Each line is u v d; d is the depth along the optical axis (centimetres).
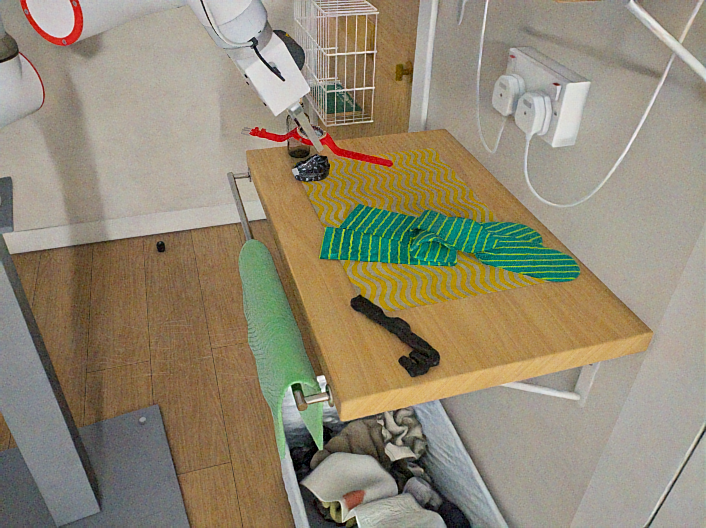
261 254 84.8
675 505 73.9
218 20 73.3
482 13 97.9
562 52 80.2
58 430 128.6
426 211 88.5
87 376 185.2
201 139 231.5
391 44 138.0
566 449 94.5
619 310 74.8
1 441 165.5
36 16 65.8
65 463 134.6
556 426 96.3
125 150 225.1
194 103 222.7
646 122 68.1
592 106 76.2
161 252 238.0
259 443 167.4
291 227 87.7
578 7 75.8
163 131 225.3
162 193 239.6
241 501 153.2
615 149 73.5
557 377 93.7
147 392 180.8
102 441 164.9
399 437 141.7
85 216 235.4
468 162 105.9
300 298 75.8
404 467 145.9
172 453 164.0
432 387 64.9
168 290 219.4
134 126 220.9
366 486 126.1
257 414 175.4
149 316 207.9
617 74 71.2
